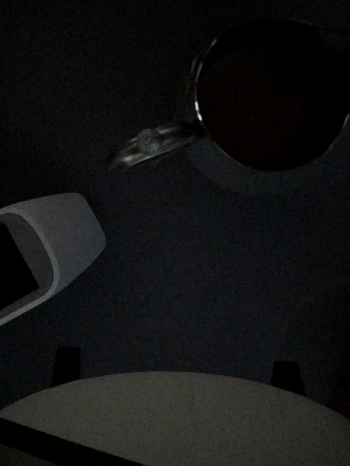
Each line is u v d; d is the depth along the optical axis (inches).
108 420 4.86
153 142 11.26
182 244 15.19
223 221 15.19
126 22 15.10
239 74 14.82
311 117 14.86
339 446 5.01
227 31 12.50
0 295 13.52
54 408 5.08
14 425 4.72
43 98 15.10
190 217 15.18
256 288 15.22
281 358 15.25
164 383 5.21
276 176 13.52
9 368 15.17
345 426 5.31
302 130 14.86
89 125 15.12
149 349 15.21
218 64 14.81
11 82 15.09
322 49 13.15
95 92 15.12
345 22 15.17
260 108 14.84
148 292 15.19
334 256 15.23
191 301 15.21
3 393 15.18
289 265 15.22
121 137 15.14
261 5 15.14
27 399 5.36
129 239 15.17
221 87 14.82
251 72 14.83
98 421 4.87
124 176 15.15
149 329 15.20
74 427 4.86
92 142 15.13
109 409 4.96
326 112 14.78
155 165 15.16
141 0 15.10
